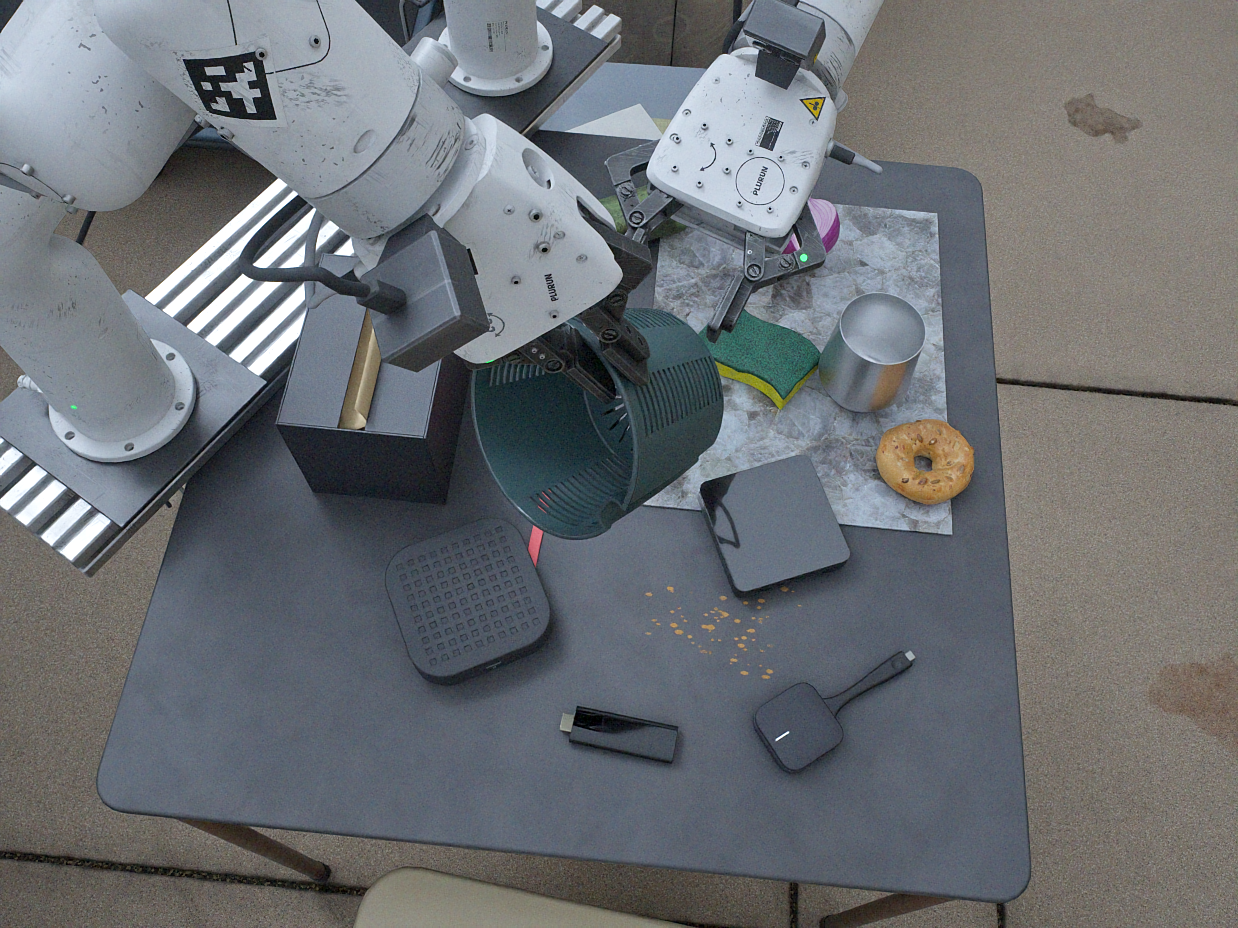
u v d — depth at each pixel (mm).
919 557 967
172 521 1728
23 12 420
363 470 927
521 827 853
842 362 961
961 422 1031
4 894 1473
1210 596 1718
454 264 433
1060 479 1805
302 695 896
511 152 471
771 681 912
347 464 919
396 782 867
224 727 883
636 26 1835
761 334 1036
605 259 508
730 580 938
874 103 2181
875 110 2172
